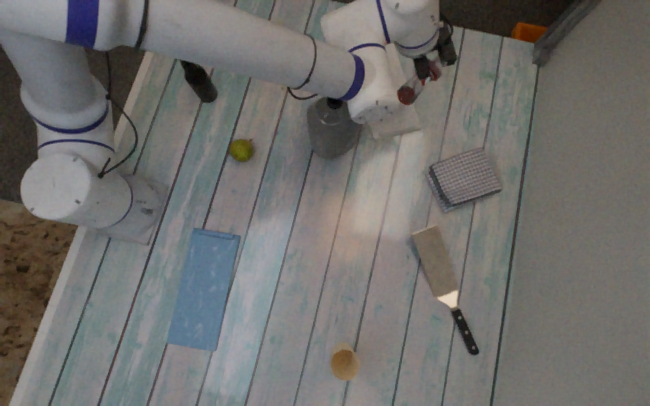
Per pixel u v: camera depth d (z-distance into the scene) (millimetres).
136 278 992
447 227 1015
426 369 940
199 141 1072
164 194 1026
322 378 937
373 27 648
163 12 383
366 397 927
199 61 450
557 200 874
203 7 412
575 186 819
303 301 977
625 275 627
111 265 999
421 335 957
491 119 1081
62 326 967
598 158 766
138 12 369
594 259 708
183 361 947
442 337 956
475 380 934
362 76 603
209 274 981
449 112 1086
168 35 398
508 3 2112
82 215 764
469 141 1067
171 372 942
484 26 2082
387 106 636
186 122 1084
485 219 1019
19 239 1847
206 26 416
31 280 1804
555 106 987
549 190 918
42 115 704
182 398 929
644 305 577
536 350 817
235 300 978
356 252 1002
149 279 991
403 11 614
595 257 706
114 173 846
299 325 964
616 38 802
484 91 1099
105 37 363
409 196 1034
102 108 765
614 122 744
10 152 1943
